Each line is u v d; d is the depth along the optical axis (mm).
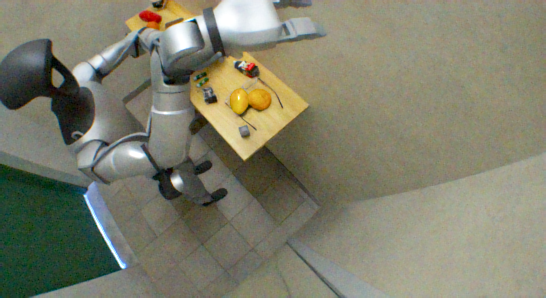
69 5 744
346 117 533
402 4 225
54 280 610
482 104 210
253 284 965
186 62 224
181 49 206
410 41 256
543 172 133
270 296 648
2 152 613
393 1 232
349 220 719
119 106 442
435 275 208
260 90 615
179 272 1193
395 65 310
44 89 221
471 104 227
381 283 296
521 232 125
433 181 394
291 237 1205
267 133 603
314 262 606
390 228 432
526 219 127
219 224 1321
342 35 359
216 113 625
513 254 119
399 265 297
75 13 806
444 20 191
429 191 400
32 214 733
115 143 318
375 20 281
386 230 441
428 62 253
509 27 123
